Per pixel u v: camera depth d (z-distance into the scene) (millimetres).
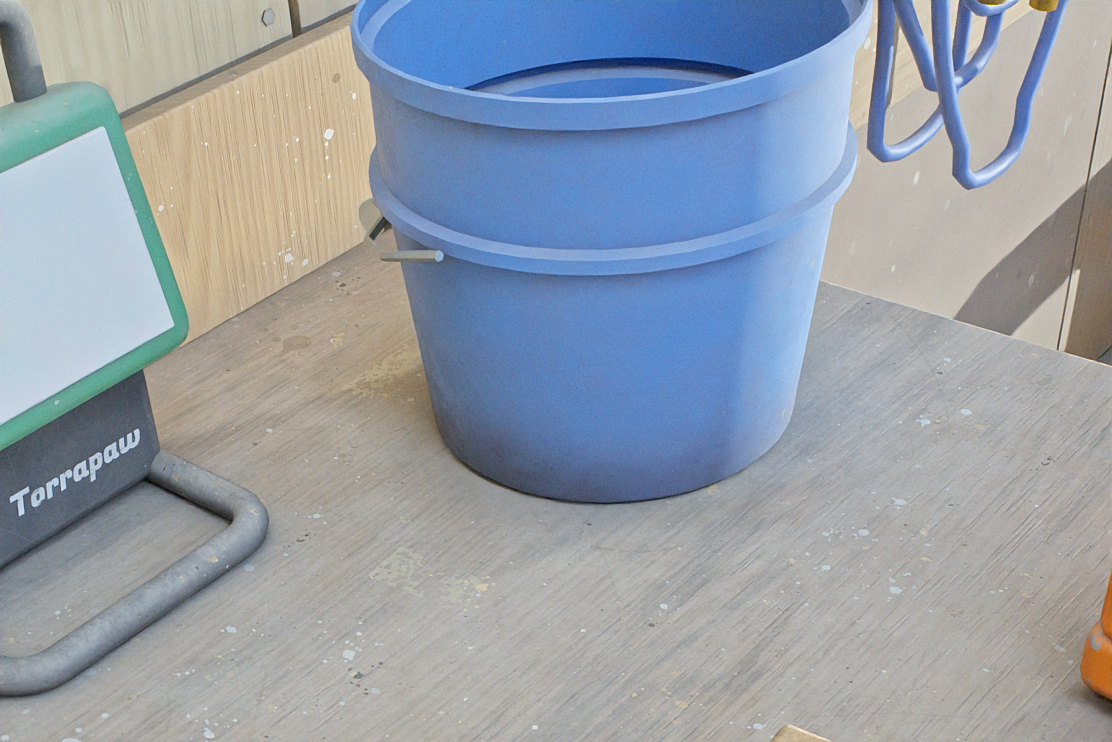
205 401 838
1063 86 1669
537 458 728
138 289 688
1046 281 1837
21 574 739
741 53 763
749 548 706
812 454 754
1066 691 622
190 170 839
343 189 926
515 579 704
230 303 895
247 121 855
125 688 673
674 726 627
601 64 799
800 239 676
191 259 862
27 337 656
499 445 736
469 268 675
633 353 677
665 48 782
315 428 809
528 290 665
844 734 616
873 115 1281
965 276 1666
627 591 691
